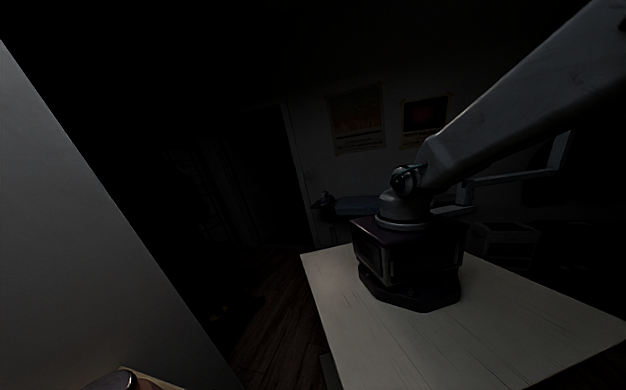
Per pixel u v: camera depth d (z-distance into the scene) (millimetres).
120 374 237
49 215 284
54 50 1349
